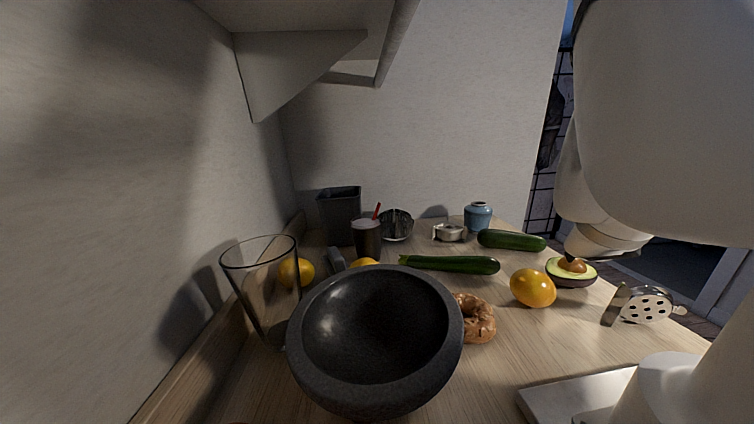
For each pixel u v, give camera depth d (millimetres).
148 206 219
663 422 146
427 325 277
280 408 247
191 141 284
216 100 342
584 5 130
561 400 225
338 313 306
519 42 606
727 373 131
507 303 375
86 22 182
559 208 287
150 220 220
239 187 384
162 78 249
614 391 229
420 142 676
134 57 219
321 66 425
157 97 241
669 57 86
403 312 311
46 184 150
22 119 142
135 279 201
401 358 252
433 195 745
